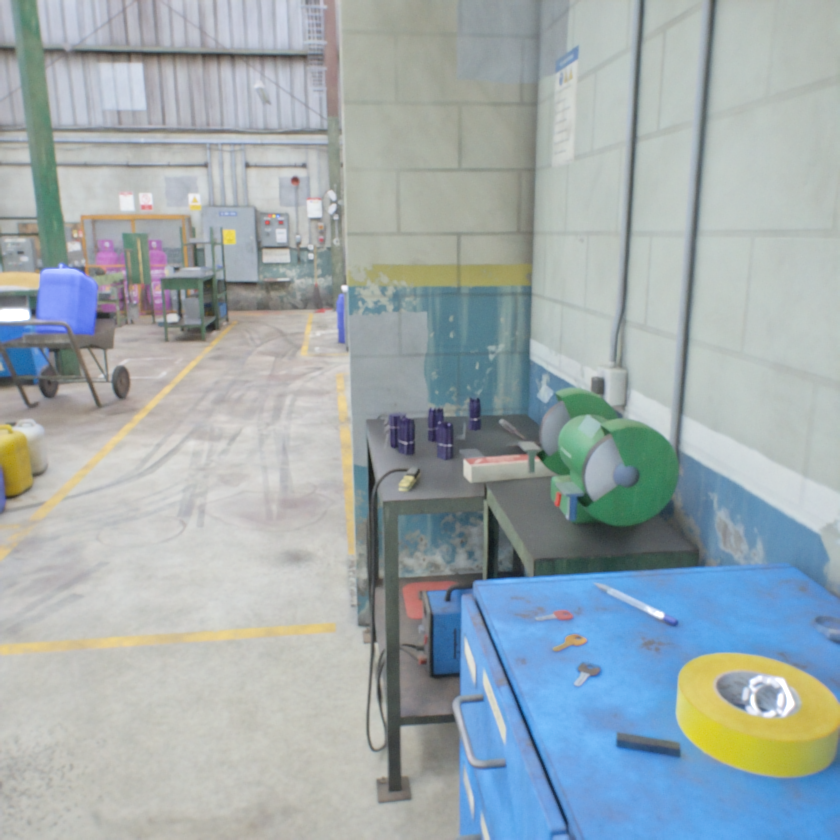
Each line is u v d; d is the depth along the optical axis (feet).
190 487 14.158
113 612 9.503
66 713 7.510
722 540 4.445
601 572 4.340
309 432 18.011
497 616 3.233
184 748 6.989
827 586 3.508
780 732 2.285
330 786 6.499
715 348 4.449
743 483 4.196
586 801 2.183
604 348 6.248
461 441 7.401
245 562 10.921
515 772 2.565
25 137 42.487
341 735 7.155
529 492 5.356
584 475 4.411
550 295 7.715
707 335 4.538
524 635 3.080
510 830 2.675
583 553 4.337
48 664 8.365
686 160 4.727
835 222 3.367
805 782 2.255
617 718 2.553
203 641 8.815
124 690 7.881
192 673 8.177
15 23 21.886
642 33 5.309
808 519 3.631
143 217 42.356
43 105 22.436
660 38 5.032
